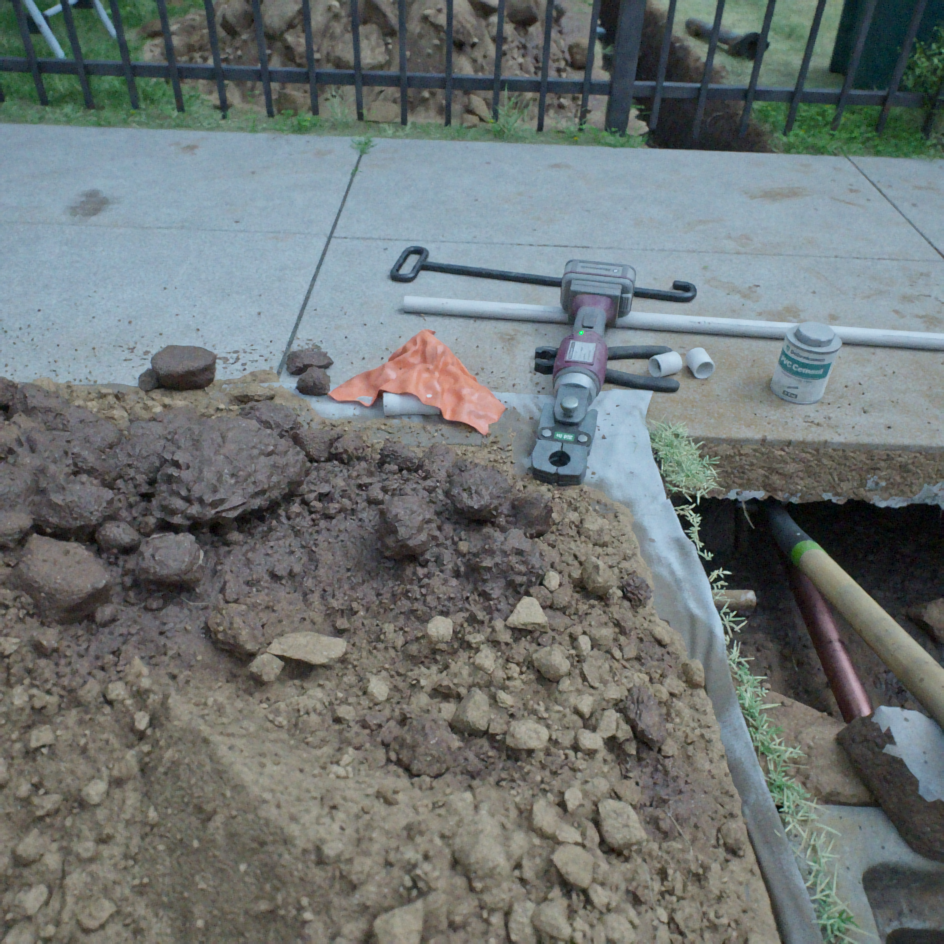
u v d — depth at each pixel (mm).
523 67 2366
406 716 687
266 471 801
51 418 907
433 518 834
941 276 1561
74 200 1718
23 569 665
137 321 1341
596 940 565
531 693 741
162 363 1156
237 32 2437
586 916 577
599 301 1274
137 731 605
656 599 921
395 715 701
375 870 517
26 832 579
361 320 1365
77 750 593
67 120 2143
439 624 751
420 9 2202
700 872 659
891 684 1204
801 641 1277
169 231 1613
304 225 1655
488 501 858
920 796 685
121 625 692
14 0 2023
